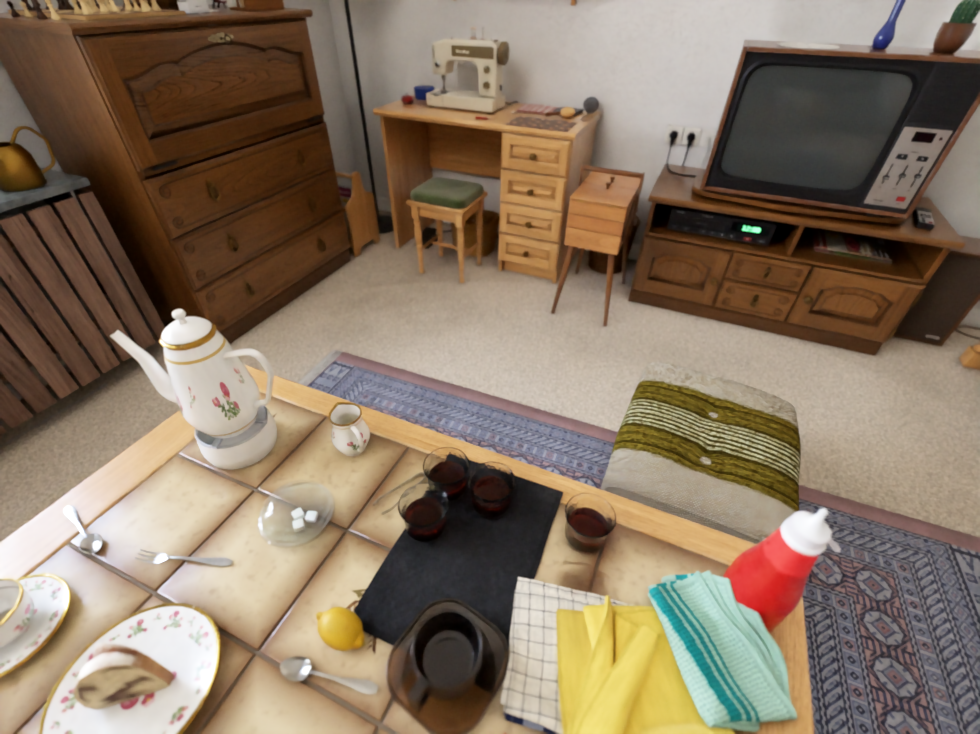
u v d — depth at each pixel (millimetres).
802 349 2127
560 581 724
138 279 1815
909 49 1610
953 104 1542
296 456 902
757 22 1972
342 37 2713
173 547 758
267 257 2126
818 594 1272
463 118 2227
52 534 772
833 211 1852
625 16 2136
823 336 2137
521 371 1978
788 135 1758
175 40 1544
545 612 679
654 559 754
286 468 880
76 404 1790
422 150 2799
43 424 1709
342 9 2622
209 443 910
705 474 1063
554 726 572
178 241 1730
